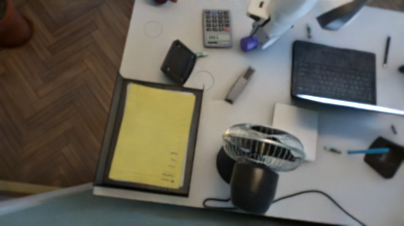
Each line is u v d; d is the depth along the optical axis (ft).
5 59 4.753
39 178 4.378
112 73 4.873
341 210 2.341
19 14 4.512
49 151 4.482
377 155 2.393
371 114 2.566
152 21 2.566
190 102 2.408
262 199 1.539
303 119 2.411
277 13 1.847
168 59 2.232
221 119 2.419
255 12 1.967
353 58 2.637
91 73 4.839
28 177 4.365
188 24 2.594
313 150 2.340
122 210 2.307
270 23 1.964
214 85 2.483
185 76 2.436
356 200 2.373
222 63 2.538
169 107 2.378
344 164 2.434
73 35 4.962
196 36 2.574
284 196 2.312
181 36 2.560
